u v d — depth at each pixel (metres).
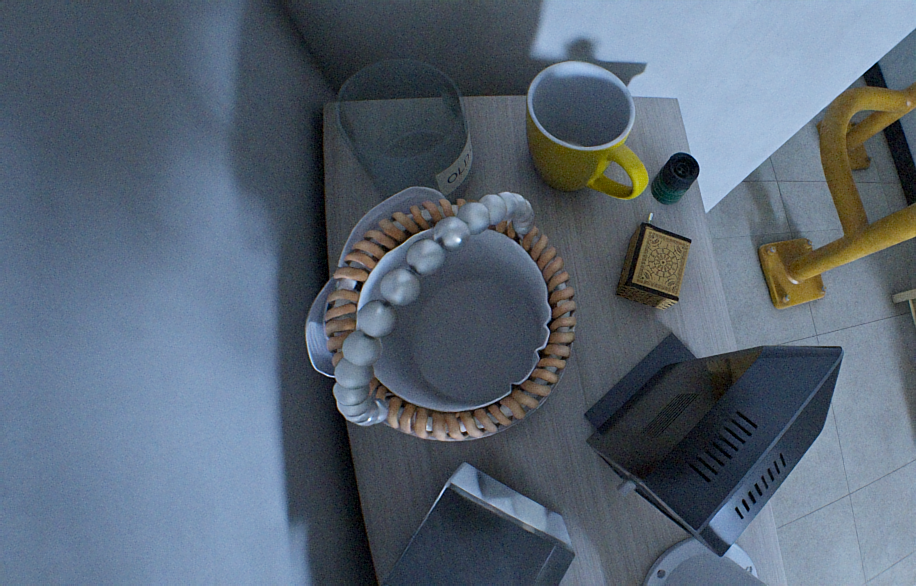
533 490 0.354
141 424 0.134
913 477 1.600
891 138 1.869
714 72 0.538
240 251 0.215
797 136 1.665
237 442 0.188
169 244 0.161
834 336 1.551
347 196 0.332
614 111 0.363
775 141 0.786
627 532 0.378
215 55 0.201
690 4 0.409
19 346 0.097
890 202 1.819
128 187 0.141
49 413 0.103
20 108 0.102
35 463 0.097
